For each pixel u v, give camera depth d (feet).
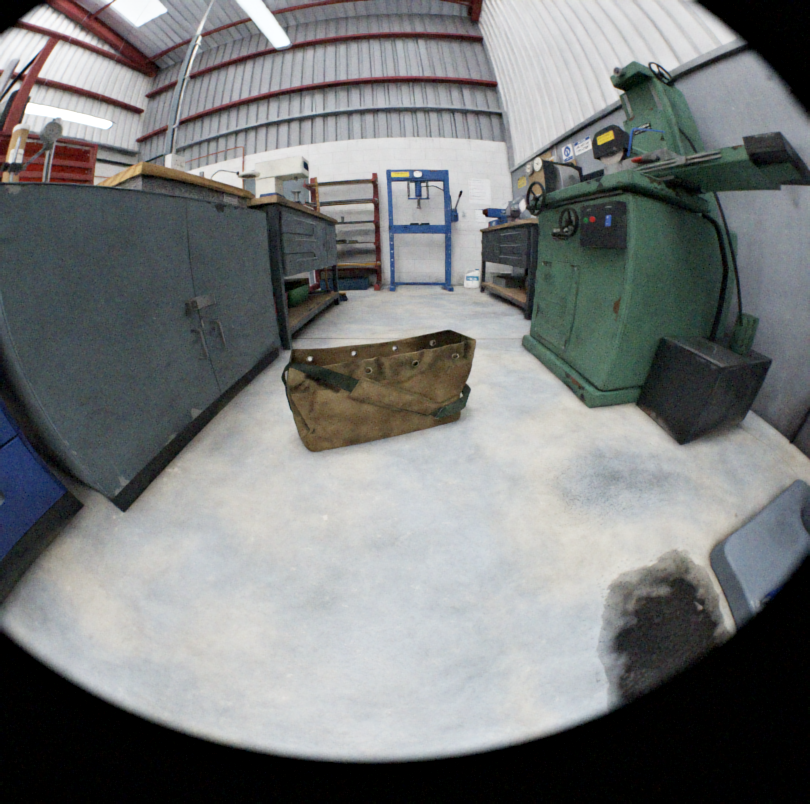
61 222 0.906
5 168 0.530
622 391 2.358
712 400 1.286
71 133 5.533
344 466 2.025
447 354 2.240
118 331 1.487
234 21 5.502
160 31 4.194
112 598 0.477
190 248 2.203
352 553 1.217
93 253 1.207
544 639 0.417
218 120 9.870
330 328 5.908
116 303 1.459
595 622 0.395
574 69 3.236
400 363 2.131
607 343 2.305
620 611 0.386
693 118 1.137
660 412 1.905
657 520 0.905
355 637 0.624
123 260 1.476
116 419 1.390
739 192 1.198
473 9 4.755
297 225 4.649
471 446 2.179
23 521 0.499
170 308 2.027
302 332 5.683
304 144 10.353
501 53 6.071
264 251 3.702
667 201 1.616
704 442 1.382
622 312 2.075
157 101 9.064
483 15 4.936
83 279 1.164
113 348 1.440
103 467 1.165
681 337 1.909
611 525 1.050
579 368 2.823
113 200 1.252
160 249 1.832
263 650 0.473
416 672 0.372
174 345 2.082
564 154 5.690
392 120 9.578
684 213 1.532
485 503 1.540
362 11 6.047
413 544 1.270
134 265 1.587
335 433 2.182
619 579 0.617
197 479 1.747
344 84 8.689
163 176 1.833
